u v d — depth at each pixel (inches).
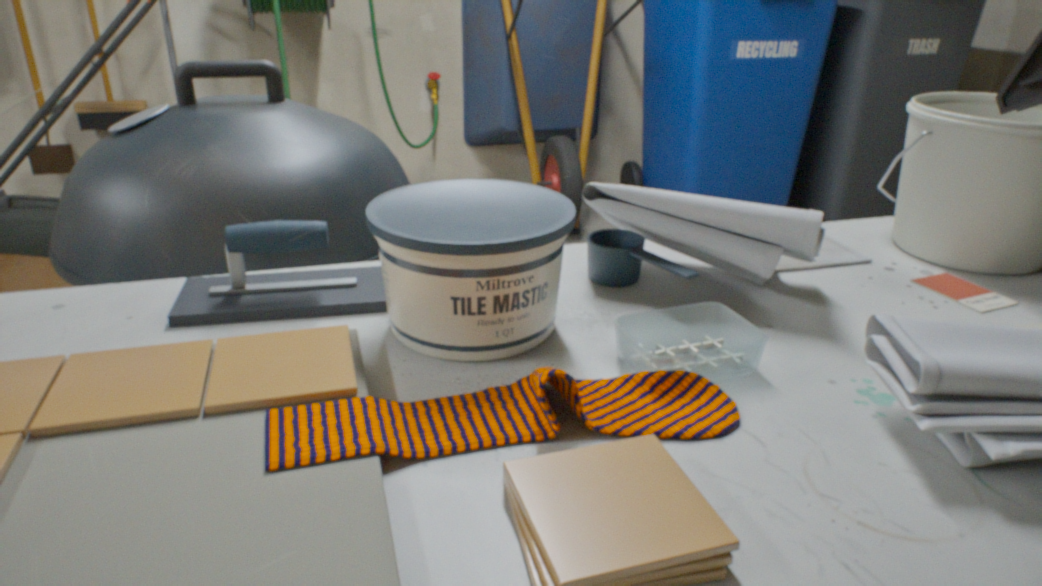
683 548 16.29
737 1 103.66
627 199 29.60
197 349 24.04
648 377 23.10
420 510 18.48
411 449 20.27
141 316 27.91
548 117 120.95
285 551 16.51
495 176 133.16
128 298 29.32
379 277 30.40
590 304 29.48
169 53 107.01
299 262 33.99
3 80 107.24
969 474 20.10
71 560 16.17
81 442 20.01
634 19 128.49
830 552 17.39
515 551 17.26
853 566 17.00
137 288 30.19
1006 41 135.07
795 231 27.42
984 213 31.75
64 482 18.51
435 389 23.59
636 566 15.82
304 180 34.61
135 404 21.10
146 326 27.19
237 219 32.96
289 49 115.74
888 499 19.12
